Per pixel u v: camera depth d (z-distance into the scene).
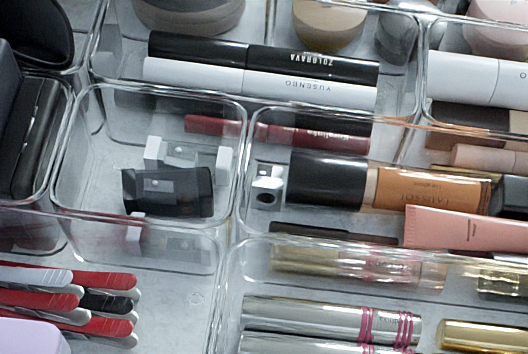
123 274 0.316
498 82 0.356
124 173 0.330
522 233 0.339
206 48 0.369
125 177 0.329
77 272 0.322
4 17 0.365
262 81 0.367
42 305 0.301
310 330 0.316
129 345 0.320
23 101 0.303
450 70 0.354
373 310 0.320
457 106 0.369
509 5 0.367
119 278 0.316
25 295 0.306
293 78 0.369
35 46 0.378
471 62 0.355
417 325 0.318
